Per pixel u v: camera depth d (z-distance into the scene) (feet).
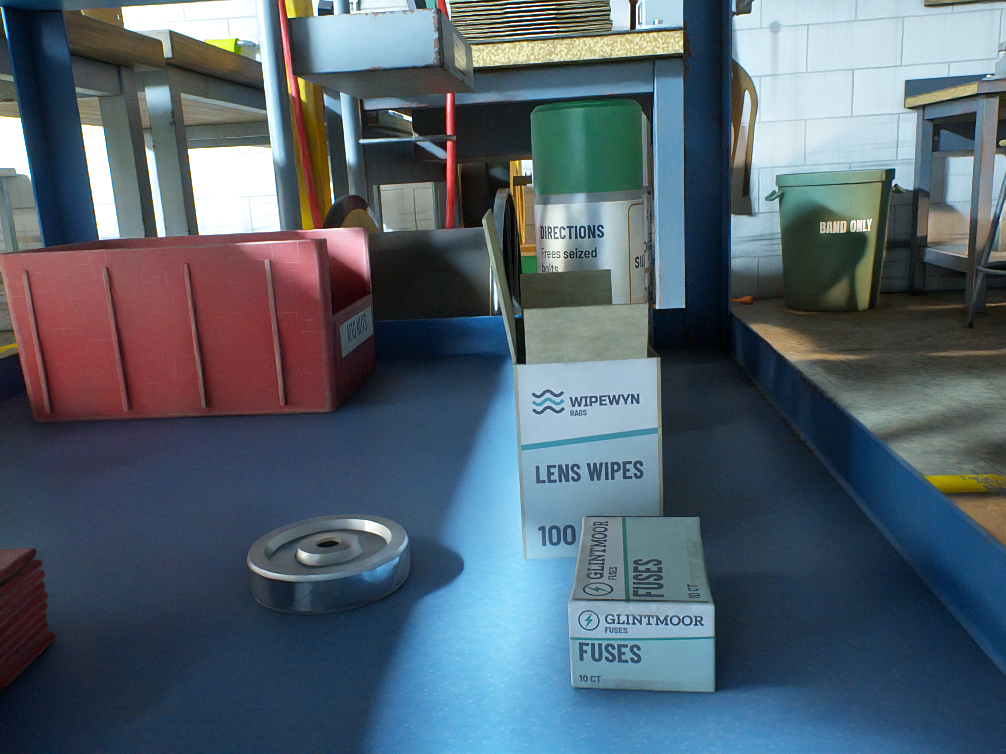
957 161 13.679
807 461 1.629
